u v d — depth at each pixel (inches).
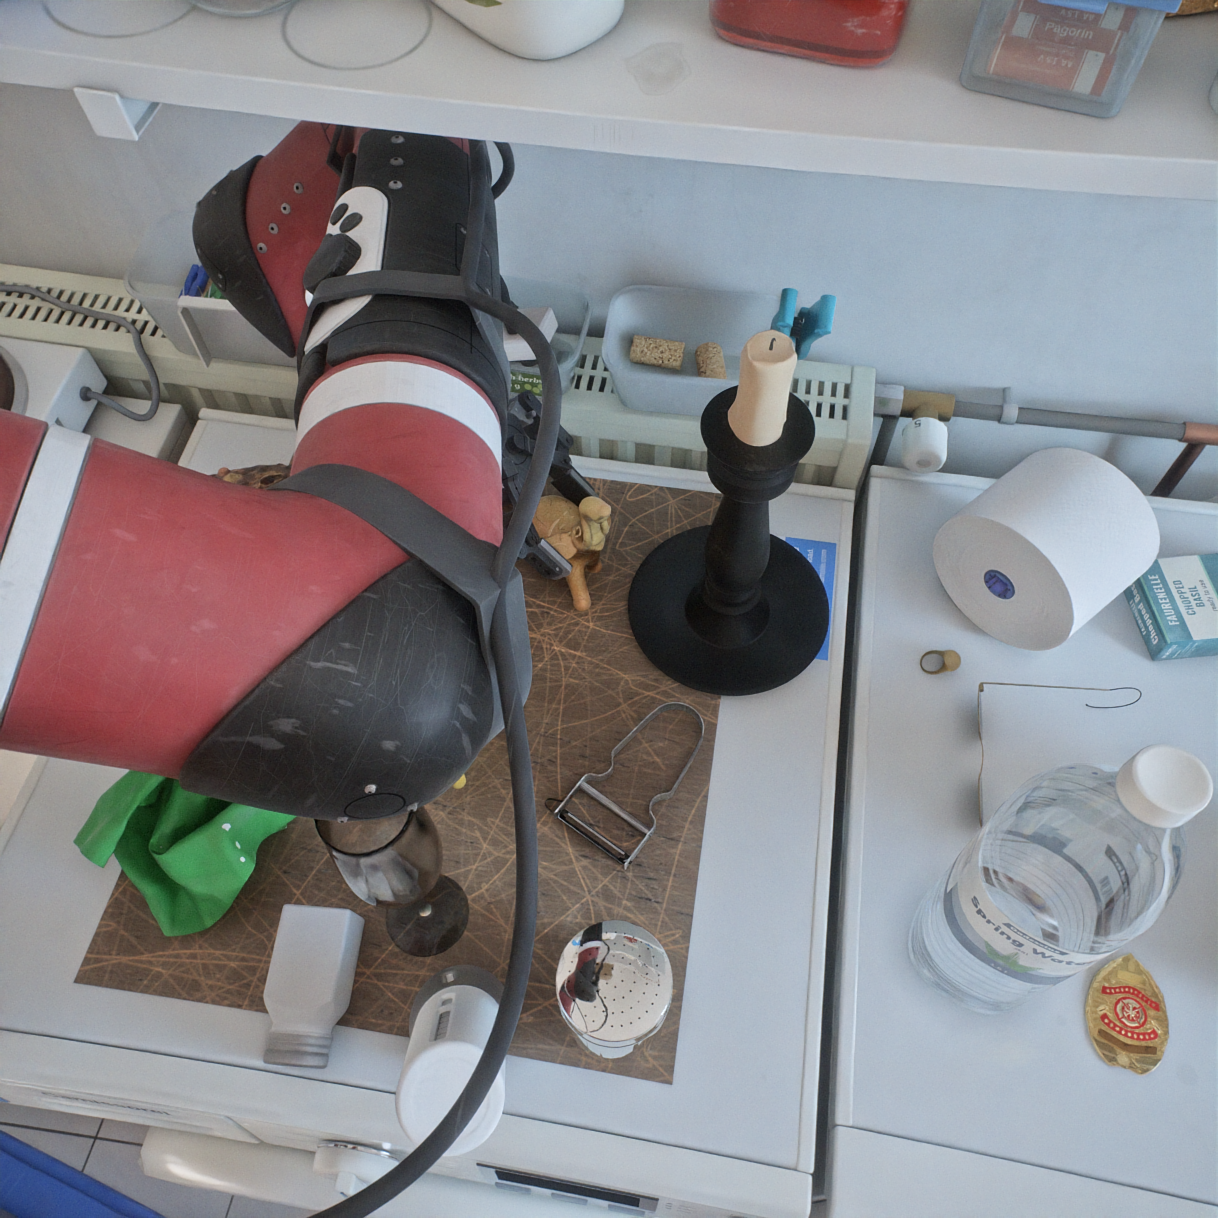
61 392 36.59
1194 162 17.25
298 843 30.93
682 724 32.62
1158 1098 27.42
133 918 29.96
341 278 18.74
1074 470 31.36
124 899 30.23
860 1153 26.83
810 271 34.95
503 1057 13.91
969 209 32.11
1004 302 34.79
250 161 26.19
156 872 30.07
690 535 35.67
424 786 14.58
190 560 12.83
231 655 12.94
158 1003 28.88
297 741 13.39
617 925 25.99
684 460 38.48
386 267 18.84
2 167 37.24
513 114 18.41
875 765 31.92
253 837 29.47
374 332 17.73
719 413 26.85
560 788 31.63
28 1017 28.79
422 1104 21.88
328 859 30.68
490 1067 13.82
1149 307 34.12
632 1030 24.79
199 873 28.66
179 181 36.30
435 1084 21.95
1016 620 32.58
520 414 32.89
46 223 39.08
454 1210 31.51
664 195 33.39
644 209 33.95
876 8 17.60
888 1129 27.10
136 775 29.25
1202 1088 27.53
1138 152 17.36
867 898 29.94
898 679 33.35
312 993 27.09
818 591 34.49
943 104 18.08
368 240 19.39
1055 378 37.20
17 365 36.87
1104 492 30.86
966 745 32.21
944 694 33.07
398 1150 28.40
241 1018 28.64
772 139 17.99
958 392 38.47
